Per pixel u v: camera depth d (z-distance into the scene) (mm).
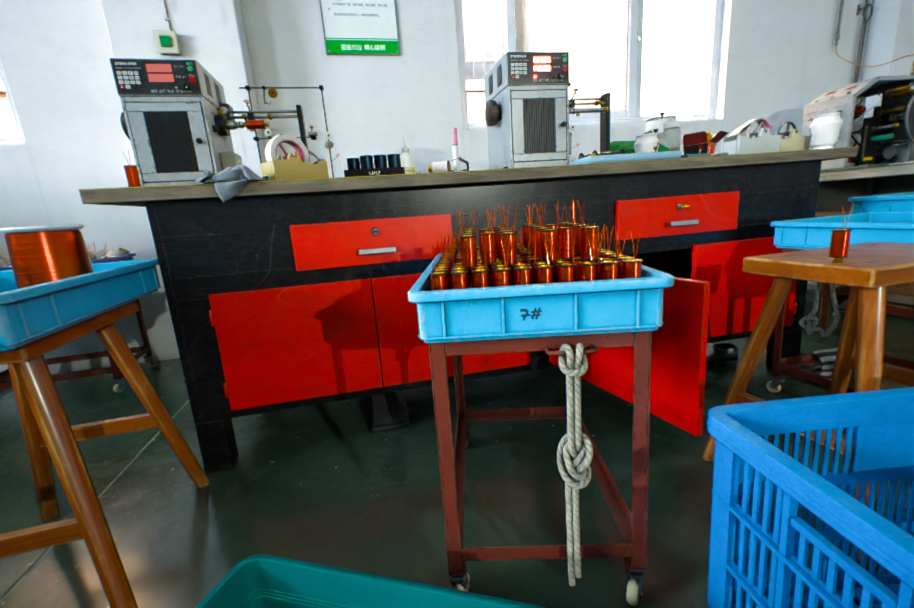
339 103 2226
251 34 2085
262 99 2146
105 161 2056
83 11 1935
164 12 1867
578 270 690
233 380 1154
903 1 2663
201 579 847
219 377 1162
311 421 1462
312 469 1182
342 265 1158
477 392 1593
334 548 896
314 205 1130
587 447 639
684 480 1029
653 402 977
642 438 666
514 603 560
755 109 2767
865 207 1617
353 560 861
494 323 616
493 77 1376
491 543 878
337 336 1192
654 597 739
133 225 2130
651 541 856
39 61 1935
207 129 1193
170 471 1229
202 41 1915
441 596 581
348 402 1589
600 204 1310
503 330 615
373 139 2295
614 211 1325
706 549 830
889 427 665
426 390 1644
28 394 717
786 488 506
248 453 1290
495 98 1388
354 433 1359
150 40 1874
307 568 640
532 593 761
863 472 677
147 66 1133
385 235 1168
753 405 650
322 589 640
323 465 1197
